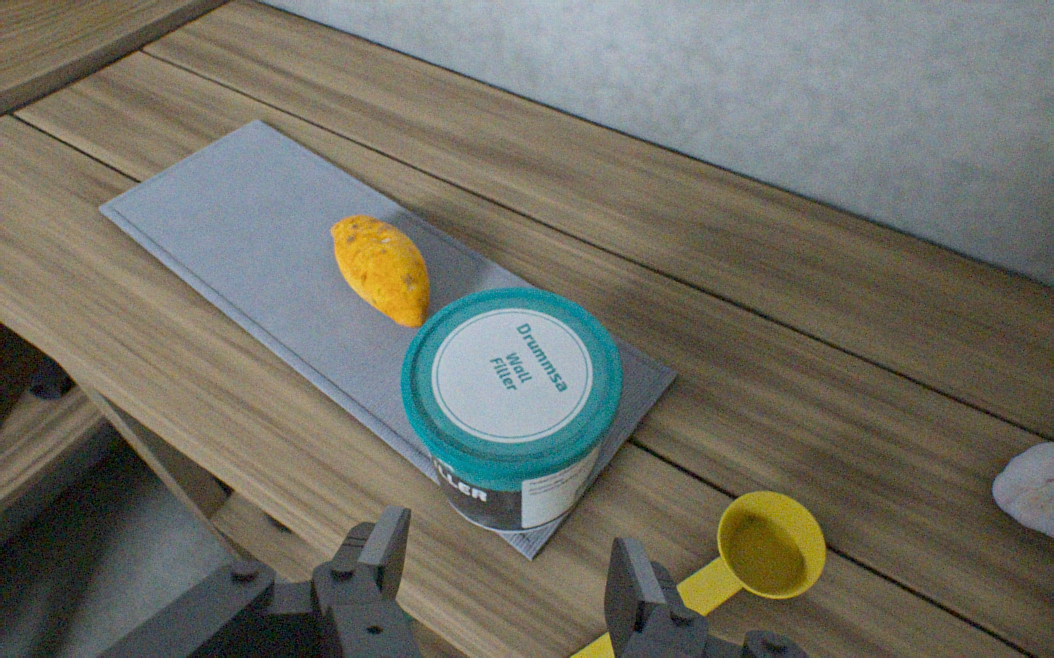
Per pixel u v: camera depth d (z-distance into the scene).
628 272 0.524
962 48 0.454
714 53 0.552
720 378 0.460
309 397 0.448
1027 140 0.470
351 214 0.557
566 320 0.368
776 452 0.425
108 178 0.592
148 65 0.713
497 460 0.313
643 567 0.168
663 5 0.549
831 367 0.467
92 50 0.713
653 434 0.432
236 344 0.476
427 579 0.373
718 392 0.453
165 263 0.521
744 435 0.432
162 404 0.444
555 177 0.598
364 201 0.568
